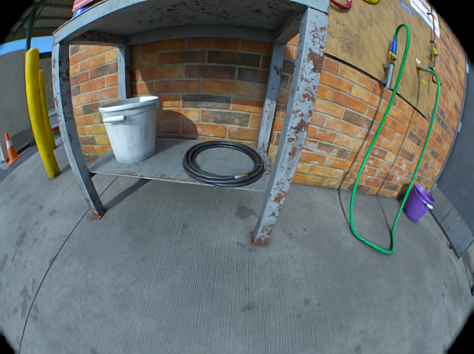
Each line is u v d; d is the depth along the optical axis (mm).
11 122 725
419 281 367
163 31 462
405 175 857
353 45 448
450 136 505
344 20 372
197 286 450
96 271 403
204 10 318
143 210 680
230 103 736
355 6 290
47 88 1380
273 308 406
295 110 319
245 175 533
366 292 412
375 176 902
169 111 766
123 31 379
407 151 738
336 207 834
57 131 1757
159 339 291
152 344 273
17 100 703
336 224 722
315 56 240
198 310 386
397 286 393
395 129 674
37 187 644
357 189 982
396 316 282
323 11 165
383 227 711
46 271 306
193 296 421
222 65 624
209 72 646
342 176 931
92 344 201
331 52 505
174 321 346
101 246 488
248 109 749
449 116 413
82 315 261
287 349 293
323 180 961
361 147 795
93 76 600
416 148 703
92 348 191
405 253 535
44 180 719
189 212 709
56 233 456
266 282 481
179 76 656
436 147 632
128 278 422
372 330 277
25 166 824
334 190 981
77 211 591
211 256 547
